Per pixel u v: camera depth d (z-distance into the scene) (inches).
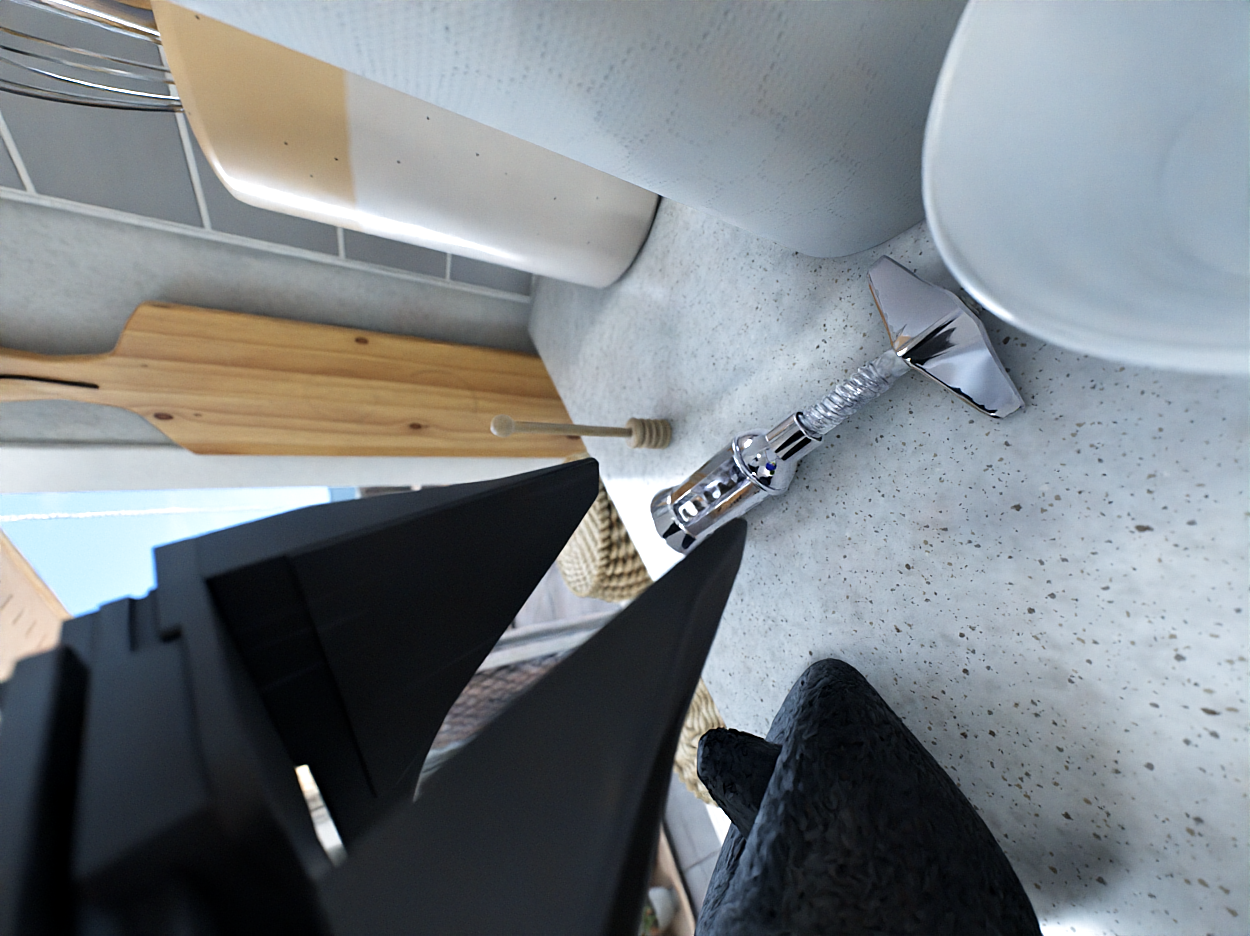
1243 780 3.29
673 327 10.26
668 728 3.07
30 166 12.92
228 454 19.70
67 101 6.75
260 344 17.42
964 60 2.83
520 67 3.19
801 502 6.96
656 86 3.38
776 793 3.77
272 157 7.76
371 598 3.18
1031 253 2.91
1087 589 4.04
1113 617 3.89
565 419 26.29
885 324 5.26
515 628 176.78
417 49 3.08
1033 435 4.38
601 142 4.00
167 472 19.87
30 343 15.60
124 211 14.25
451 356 20.90
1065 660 4.18
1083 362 4.05
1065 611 4.17
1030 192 3.09
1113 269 2.98
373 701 3.46
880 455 5.80
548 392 24.51
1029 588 4.41
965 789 4.93
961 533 4.95
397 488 214.90
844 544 6.28
